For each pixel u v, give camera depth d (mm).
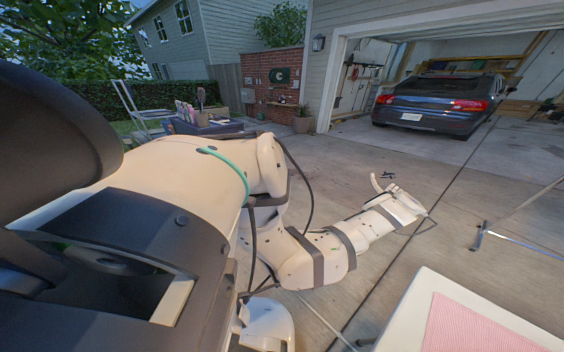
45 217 61
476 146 3516
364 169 2605
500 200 1970
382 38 3591
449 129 3317
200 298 71
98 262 93
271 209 261
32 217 61
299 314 1012
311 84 3785
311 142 3653
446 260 1318
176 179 97
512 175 2478
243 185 148
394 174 2424
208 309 77
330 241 386
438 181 2320
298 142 3647
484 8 1918
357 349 884
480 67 6673
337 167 2656
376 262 1300
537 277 1211
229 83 5927
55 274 54
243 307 342
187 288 71
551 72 6014
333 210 1801
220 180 119
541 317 1008
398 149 3337
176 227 74
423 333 445
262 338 586
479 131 4503
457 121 3156
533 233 1554
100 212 64
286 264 307
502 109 6515
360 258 1327
